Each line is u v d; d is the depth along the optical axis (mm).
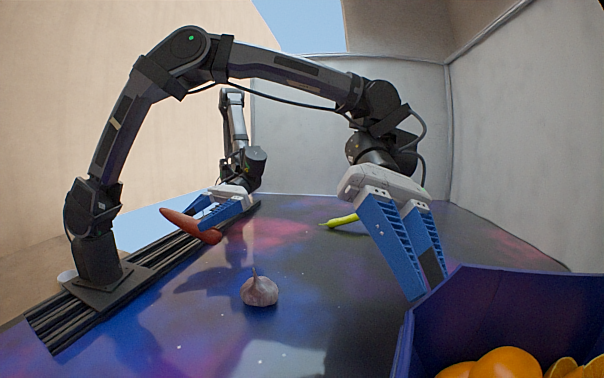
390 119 266
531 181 363
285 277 395
